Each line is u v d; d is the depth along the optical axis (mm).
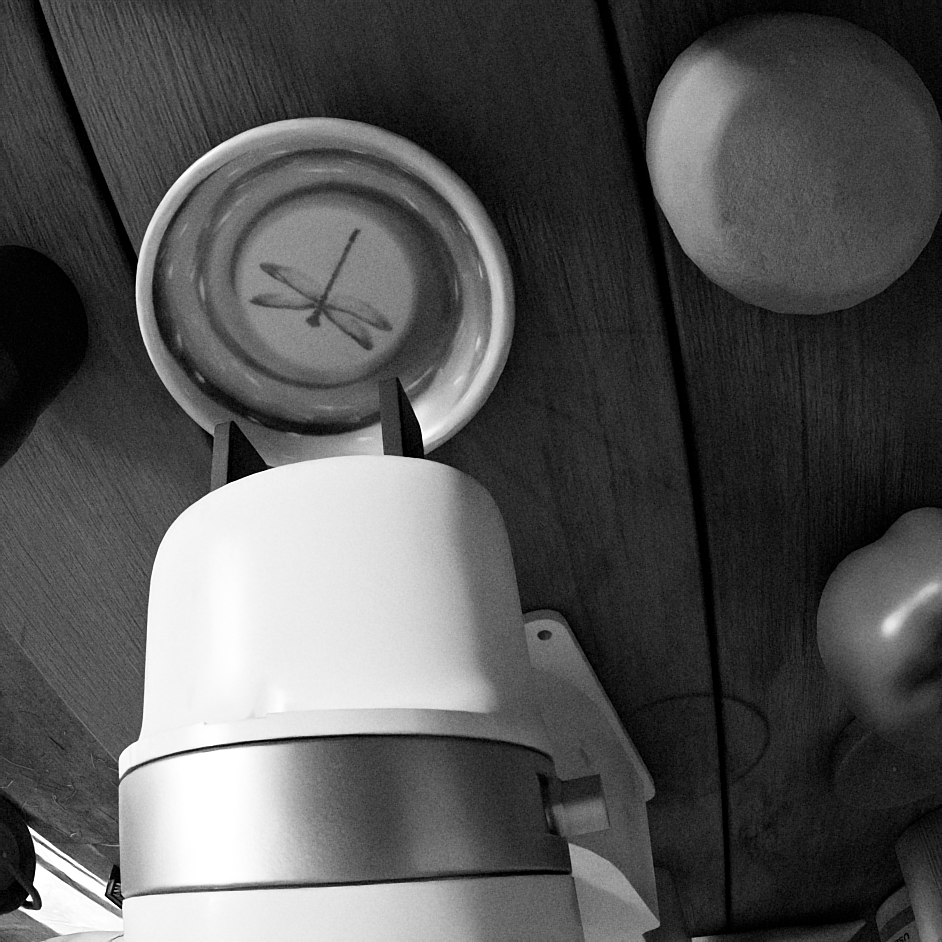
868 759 317
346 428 220
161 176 192
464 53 175
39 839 2173
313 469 142
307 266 199
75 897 2436
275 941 87
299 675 119
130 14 165
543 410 232
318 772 100
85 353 221
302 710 104
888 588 215
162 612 138
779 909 434
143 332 193
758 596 274
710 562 267
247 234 193
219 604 130
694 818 360
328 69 177
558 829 121
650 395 229
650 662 293
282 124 164
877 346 217
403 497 139
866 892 430
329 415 221
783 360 221
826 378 224
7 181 189
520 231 202
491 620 133
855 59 138
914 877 358
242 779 99
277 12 168
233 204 186
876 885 425
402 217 190
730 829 370
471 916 95
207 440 240
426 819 100
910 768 324
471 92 181
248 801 97
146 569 271
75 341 209
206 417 208
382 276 201
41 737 1811
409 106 183
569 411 232
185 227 184
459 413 207
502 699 123
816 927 432
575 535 259
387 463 144
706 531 259
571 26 170
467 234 185
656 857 382
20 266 192
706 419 233
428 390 214
